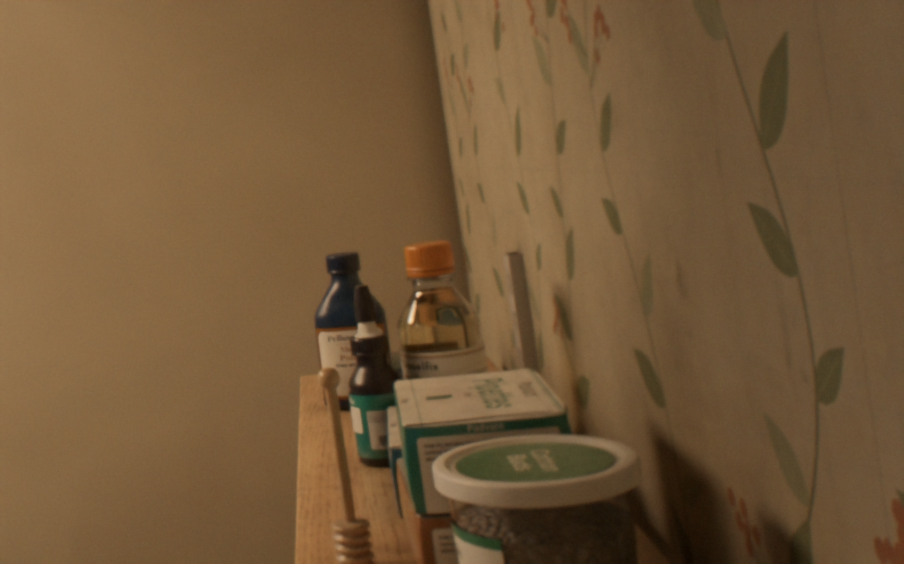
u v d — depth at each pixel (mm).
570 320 825
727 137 467
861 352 376
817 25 375
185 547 1473
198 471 1466
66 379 1497
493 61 990
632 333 659
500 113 992
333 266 1045
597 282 726
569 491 465
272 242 1436
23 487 1514
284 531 1447
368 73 1405
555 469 489
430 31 1388
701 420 554
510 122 951
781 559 474
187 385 1465
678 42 510
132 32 1462
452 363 836
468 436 572
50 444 1505
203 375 1460
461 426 573
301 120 1423
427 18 1388
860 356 377
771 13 408
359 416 848
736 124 456
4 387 1515
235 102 1439
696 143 505
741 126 451
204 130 1448
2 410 1516
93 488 1495
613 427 739
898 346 350
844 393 393
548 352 928
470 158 1214
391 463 721
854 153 361
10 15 1494
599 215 697
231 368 1453
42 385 1504
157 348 1471
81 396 1494
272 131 1431
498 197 1067
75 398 1495
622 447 502
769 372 458
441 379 677
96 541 1497
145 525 1483
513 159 961
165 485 1476
